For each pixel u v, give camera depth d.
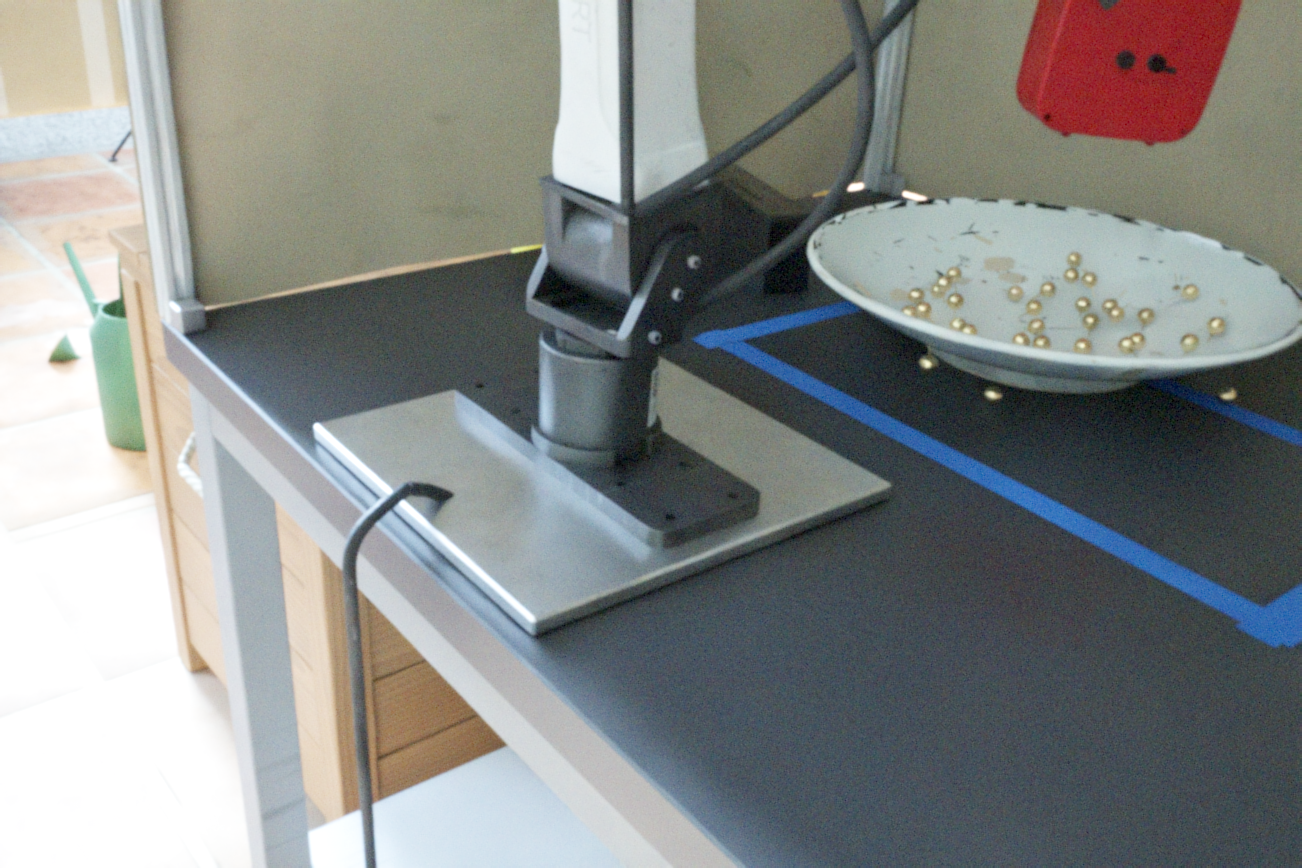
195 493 1.453
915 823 0.457
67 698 1.608
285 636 0.962
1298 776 0.489
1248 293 0.863
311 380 0.777
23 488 2.075
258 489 0.899
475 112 0.956
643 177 0.592
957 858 0.443
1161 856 0.448
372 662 1.260
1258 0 0.914
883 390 0.803
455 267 0.976
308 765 1.372
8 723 1.560
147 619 1.767
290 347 0.822
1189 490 0.700
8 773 1.479
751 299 0.942
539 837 1.114
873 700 0.520
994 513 0.666
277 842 1.036
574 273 0.644
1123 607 0.591
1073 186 1.078
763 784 0.472
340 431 0.695
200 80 0.816
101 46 1.587
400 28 0.897
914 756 0.490
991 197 1.157
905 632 0.565
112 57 1.600
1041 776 0.483
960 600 0.590
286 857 1.049
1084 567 0.622
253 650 0.949
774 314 0.916
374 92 0.904
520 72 0.964
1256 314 0.833
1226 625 0.581
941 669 0.542
